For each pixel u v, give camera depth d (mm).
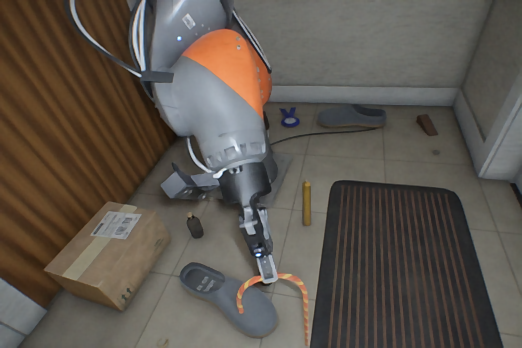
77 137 881
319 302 774
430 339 686
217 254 914
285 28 1311
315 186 1085
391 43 1258
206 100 407
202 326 761
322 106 1484
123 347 743
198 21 472
